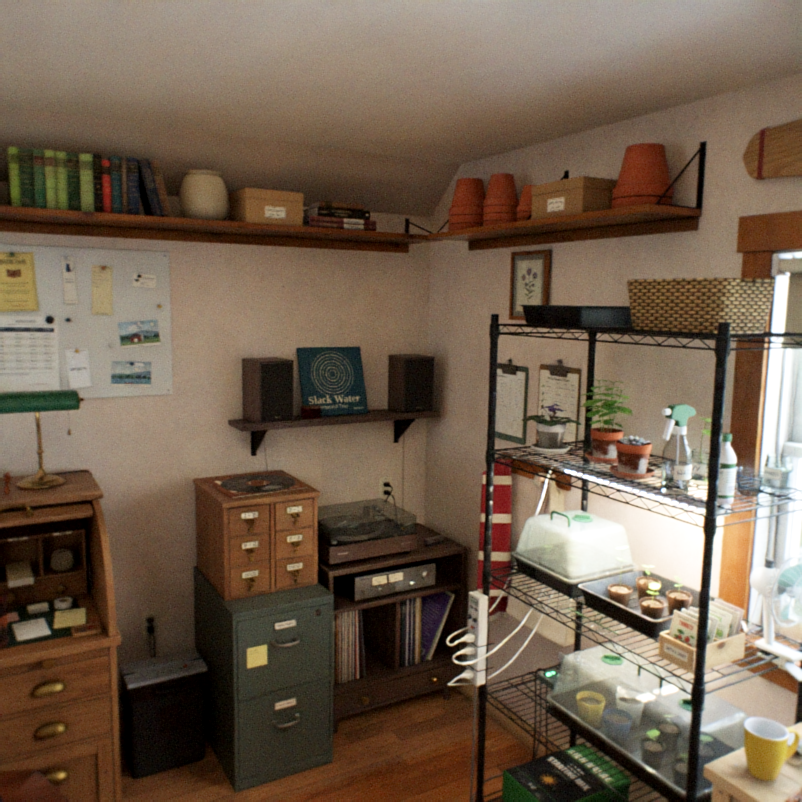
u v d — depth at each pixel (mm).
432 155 3152
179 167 2876
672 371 2384
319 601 2865
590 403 2174
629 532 2577
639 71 1978
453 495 3534
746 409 2140
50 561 2685
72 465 2920
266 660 2783
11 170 2471
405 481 3693
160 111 2481
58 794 2009
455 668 3415
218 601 2857
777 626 2191
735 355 2163
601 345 2649
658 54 1842
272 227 2896
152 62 1966
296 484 3022
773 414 2125
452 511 3548
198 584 3118
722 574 2238
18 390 2777
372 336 3506
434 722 3275
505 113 2437
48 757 2341
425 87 2156
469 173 3291
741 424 2157
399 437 3598
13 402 2517
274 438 3324
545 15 1604
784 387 2116
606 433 2191
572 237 2720
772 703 2135
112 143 2694
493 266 3174
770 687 2138
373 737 3155
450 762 2992
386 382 3573
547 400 2902
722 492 1757
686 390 2340
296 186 3148
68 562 2683
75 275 2833
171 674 2873
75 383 2875
